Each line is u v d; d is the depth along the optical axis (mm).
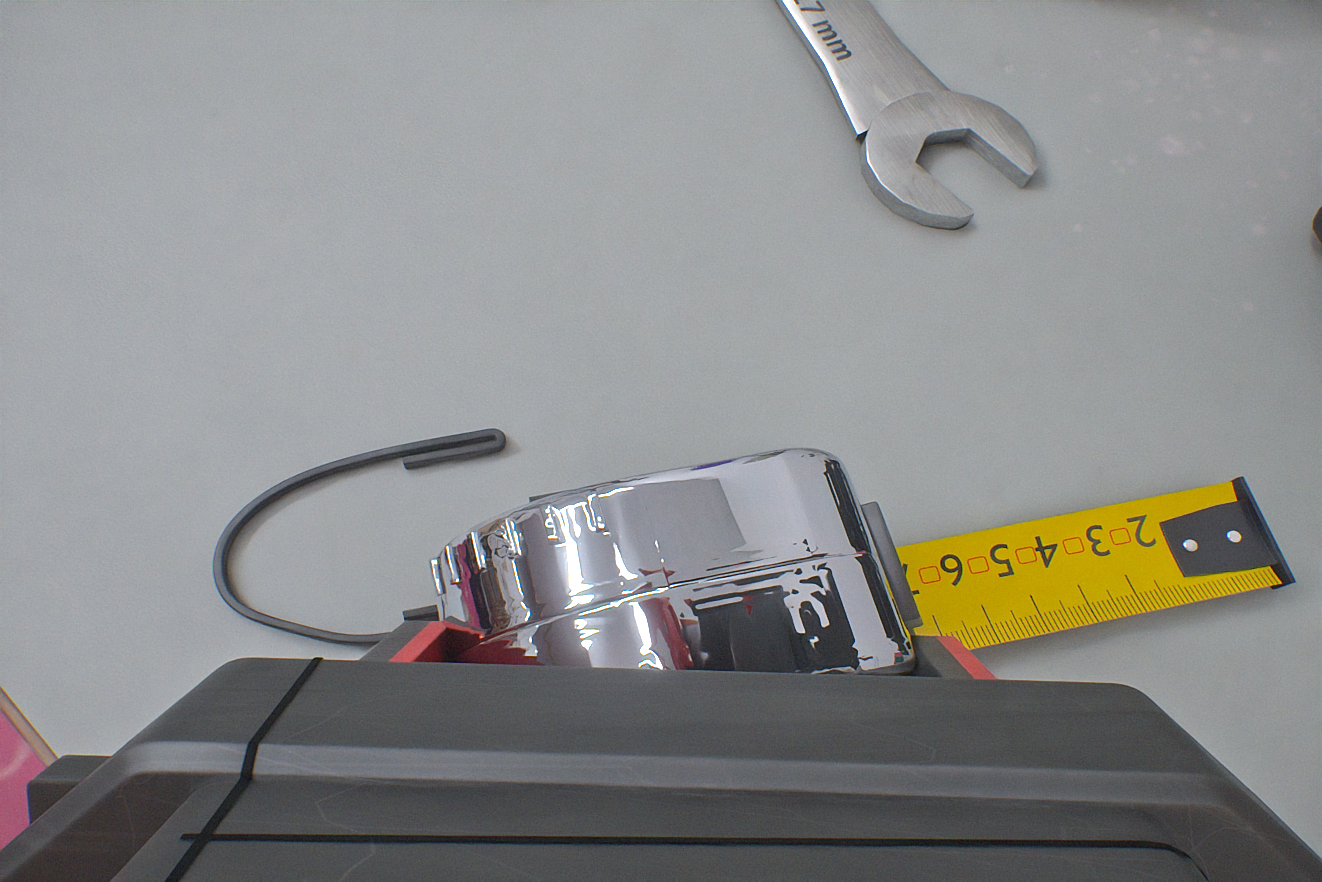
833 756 102
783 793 100
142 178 264
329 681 117
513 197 269
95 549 231
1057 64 295
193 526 234
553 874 86
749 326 260
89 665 222
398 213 265
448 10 288
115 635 225
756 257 267
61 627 225
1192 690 235
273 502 237
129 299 252
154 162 266
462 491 241
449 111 277
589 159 274
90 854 103
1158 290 271
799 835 93
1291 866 100
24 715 218
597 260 264
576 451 246
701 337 258
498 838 91
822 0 290
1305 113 294
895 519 245
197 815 94
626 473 245
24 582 228
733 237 269
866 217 273
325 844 90
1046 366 261
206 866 87
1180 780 100
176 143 268
